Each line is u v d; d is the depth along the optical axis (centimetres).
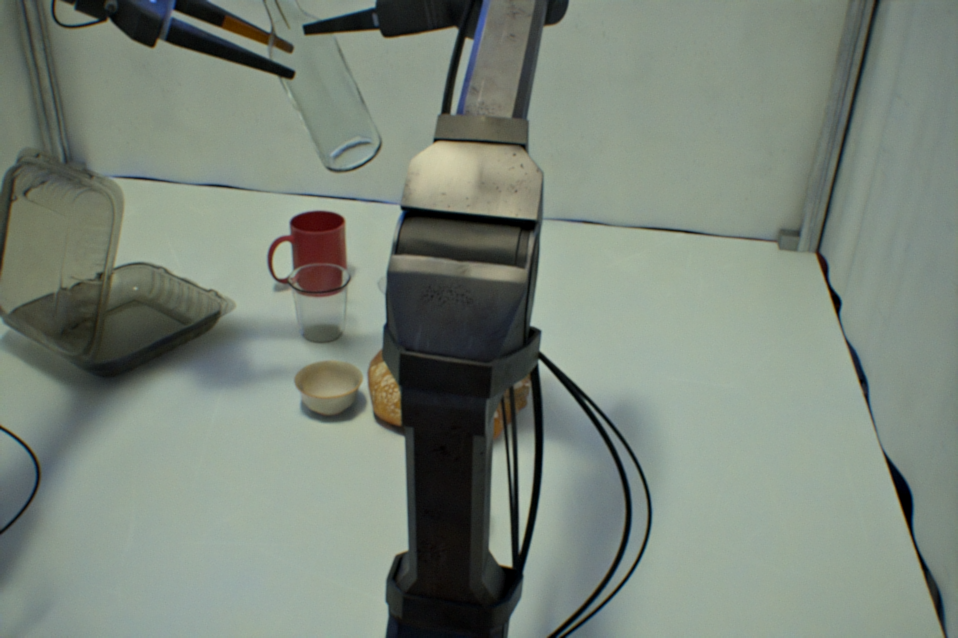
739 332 131.9
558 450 107.2
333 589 87.7
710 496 101.1
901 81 118.9
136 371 118.0
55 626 82.6
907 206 113.0
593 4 145.6
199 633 82.6
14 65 159.7
